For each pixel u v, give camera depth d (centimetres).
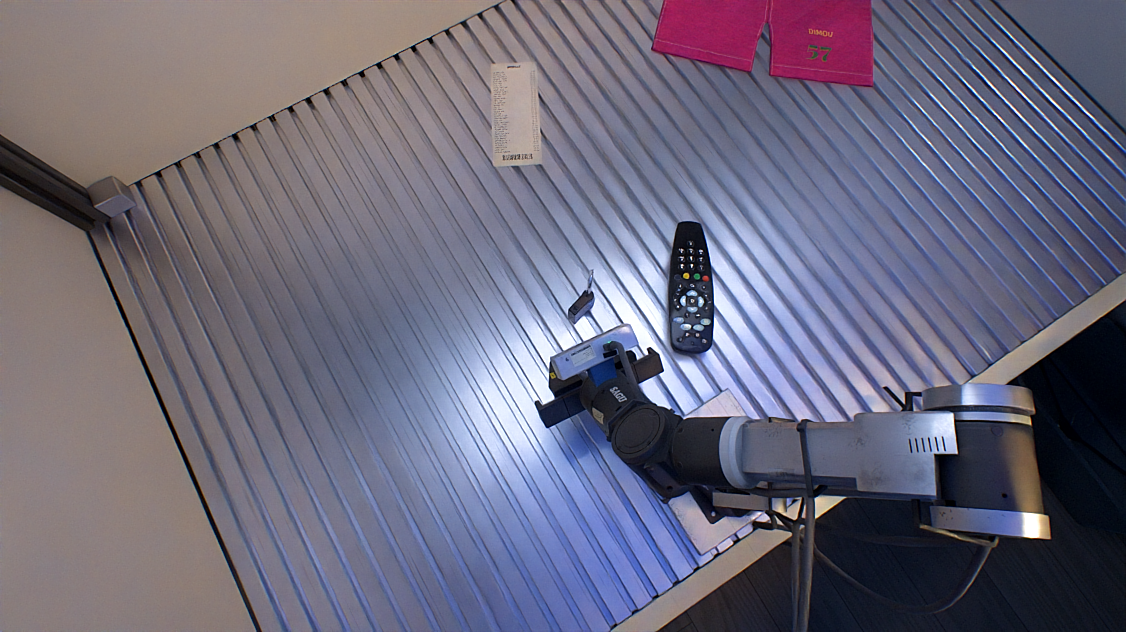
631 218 89.1
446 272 86.6
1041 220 90.0
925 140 93.1
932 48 97.9
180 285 85.9
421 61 98.2
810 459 43.9
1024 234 88.5
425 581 75.0
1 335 60.9
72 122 77.2
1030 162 91.9
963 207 89.7
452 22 98.0
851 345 83.7
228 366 82.6
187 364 82.7
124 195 86.9
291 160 91.7
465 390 81.8
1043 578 154.9
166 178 90.7
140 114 81.4
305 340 83.7
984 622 152.0
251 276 86.3
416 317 84.7
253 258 87.1
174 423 80.4
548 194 90.1
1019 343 83.9
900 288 87.2
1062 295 86.3
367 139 92.7
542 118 93.8
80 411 65.6
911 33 98.6
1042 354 83.7
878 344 83.8
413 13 92.1
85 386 68.8
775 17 98.8
